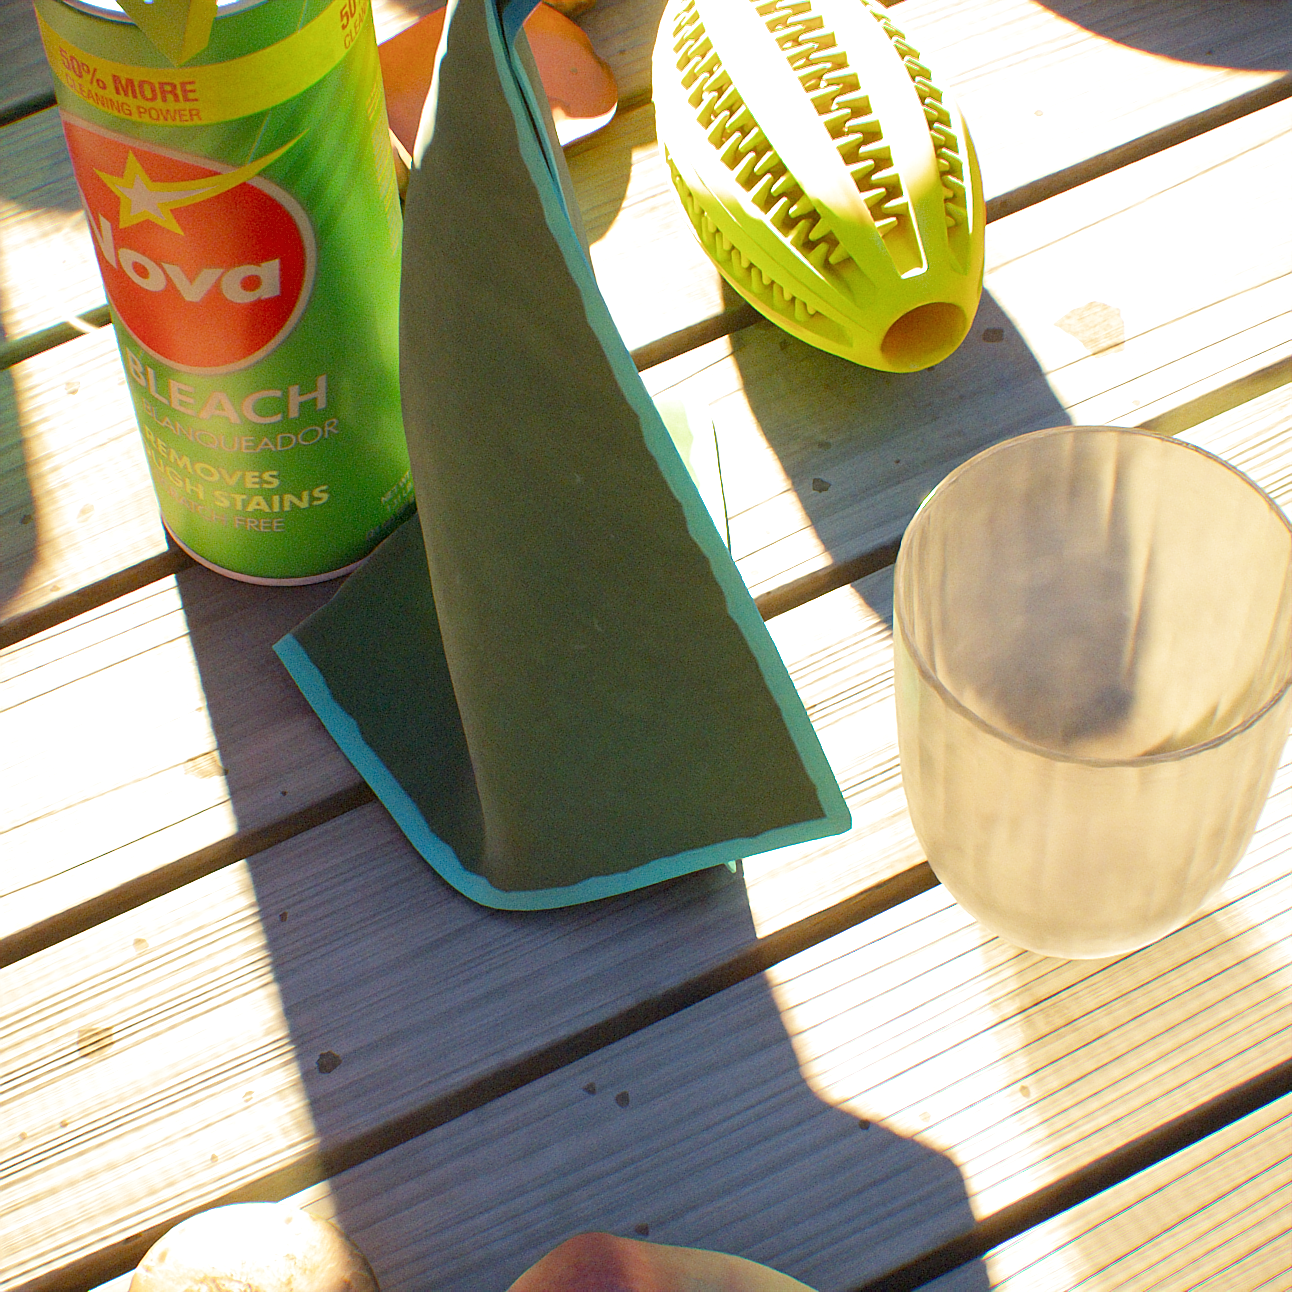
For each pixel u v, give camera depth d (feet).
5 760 2.394
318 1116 2.216
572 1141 2.199
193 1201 2.182
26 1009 2.272
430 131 1.971
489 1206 2.173
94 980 2.284
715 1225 2.159
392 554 2.447
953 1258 2.171
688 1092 2.217
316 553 2.446
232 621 2.459
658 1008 2.277
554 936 2.291
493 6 1.822
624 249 2.659
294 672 2.400
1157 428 2.545
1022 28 2.790
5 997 2.278
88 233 2.694
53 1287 2.160
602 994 2.263
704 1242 2.152
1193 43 2.773
